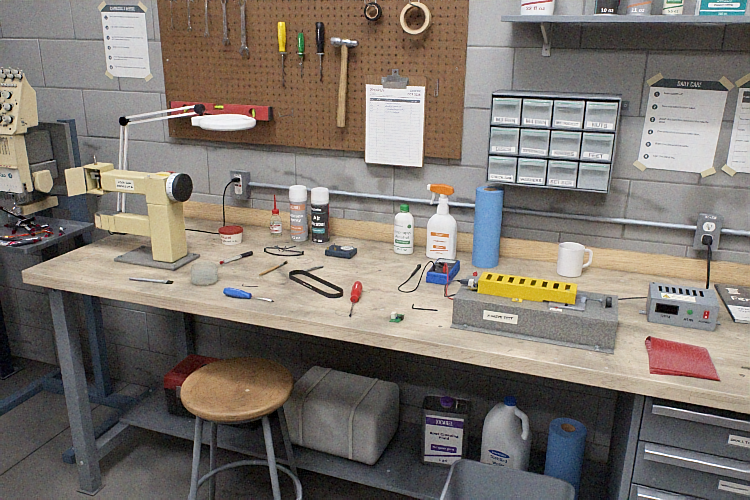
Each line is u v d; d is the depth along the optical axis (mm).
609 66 2035
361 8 2230
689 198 2069
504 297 1755
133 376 3196
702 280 2105
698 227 2039
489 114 2065
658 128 2037
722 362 1588
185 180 2122
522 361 1606
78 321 3216
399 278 2104
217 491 2470
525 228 2286
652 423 1587
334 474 2308
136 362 3160
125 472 2570
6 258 3263
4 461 2629
